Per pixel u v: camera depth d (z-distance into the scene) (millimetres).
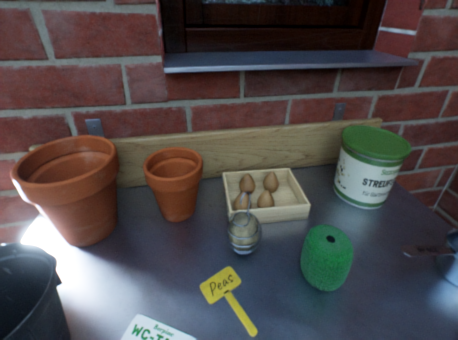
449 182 871
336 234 379
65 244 446
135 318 312
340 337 331
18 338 221
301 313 356
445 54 625
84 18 430
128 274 401
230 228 420
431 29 581
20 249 294
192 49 596
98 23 437
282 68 508
